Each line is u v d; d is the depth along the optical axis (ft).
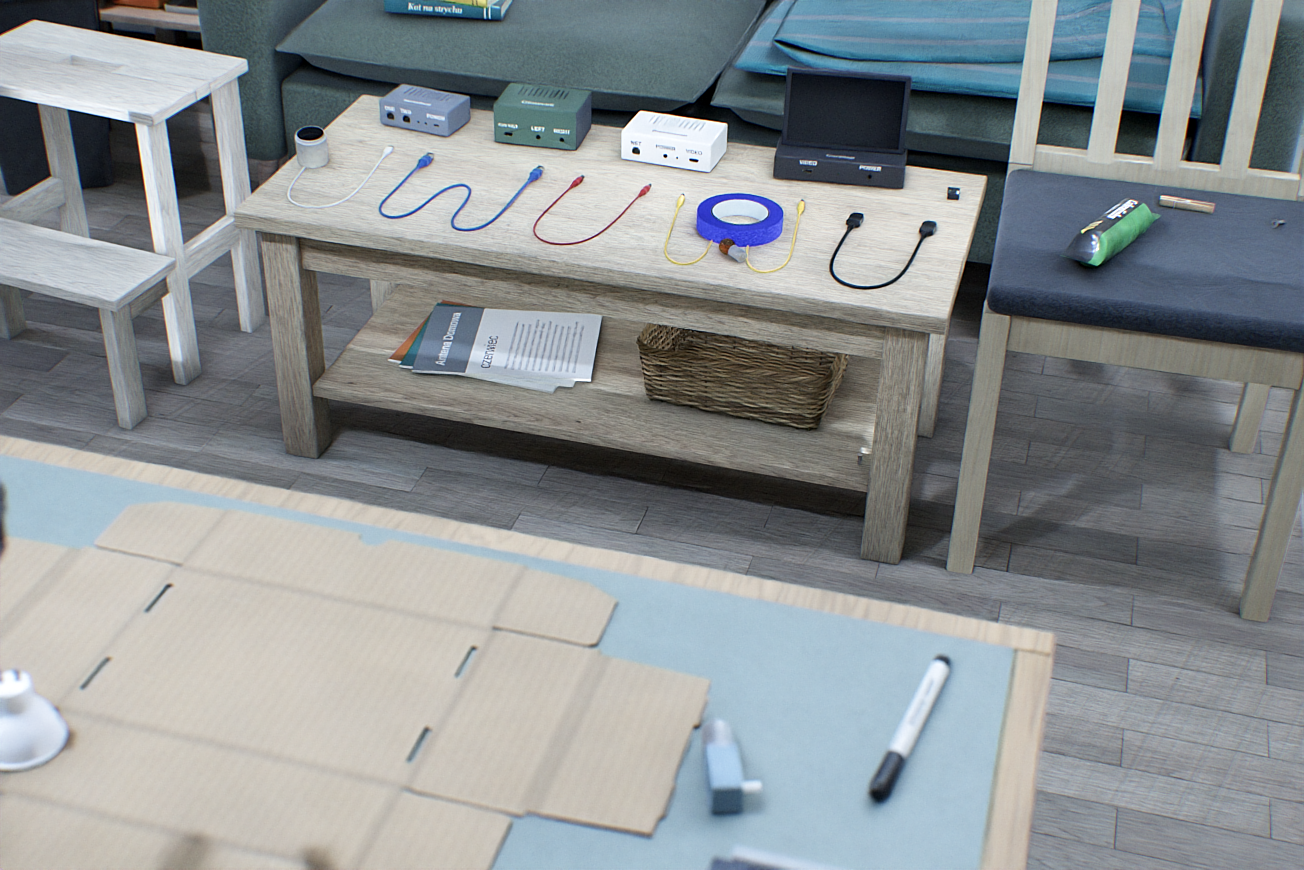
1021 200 7.834
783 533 8.212
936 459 8.764
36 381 9.256
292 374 8.426
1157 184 8.053
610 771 3.427
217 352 9.544
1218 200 7.867
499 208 7.977
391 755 3.455
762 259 7.590
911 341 7.374
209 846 3.244
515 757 3.456
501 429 8.933
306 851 3.237
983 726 3.568
